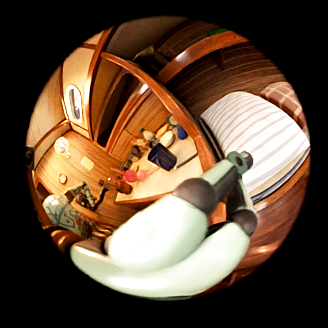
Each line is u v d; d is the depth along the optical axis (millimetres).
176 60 197
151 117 565
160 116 558
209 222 661
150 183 363
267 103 83
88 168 593
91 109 341
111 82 307
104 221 469
